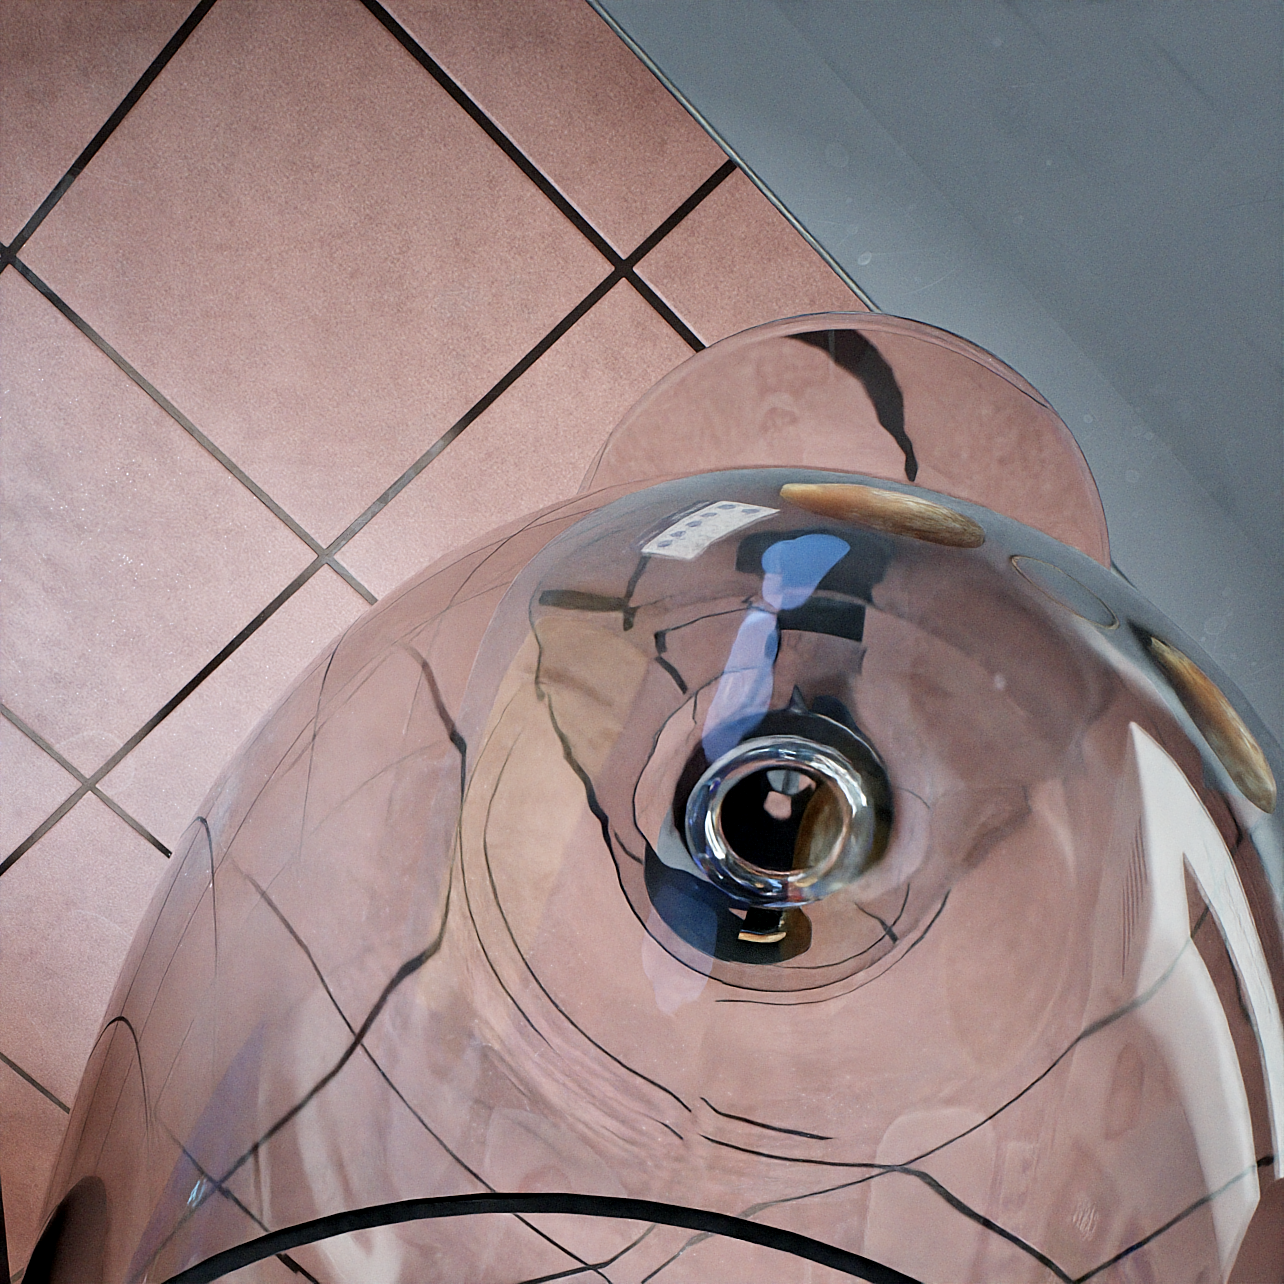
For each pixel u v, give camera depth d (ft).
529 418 4.934
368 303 4.863
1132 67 1.631
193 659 5.554
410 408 4.991
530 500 5.056
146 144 4.768
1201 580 1.857
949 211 1.726
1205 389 1.760
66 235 4.943
